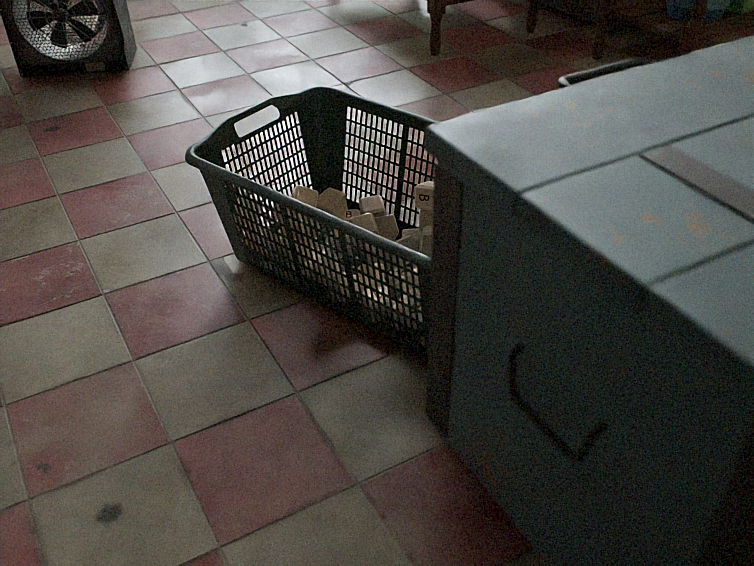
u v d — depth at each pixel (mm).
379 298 1240
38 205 1656
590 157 744
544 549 884
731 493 587
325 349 1286
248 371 1248
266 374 1242
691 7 1988
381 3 2650
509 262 760
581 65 2203
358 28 2464
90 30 2133
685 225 650
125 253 1512
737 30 1999
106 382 1233
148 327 1337
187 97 2075
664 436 637
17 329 1338
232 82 2148
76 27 2124
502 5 2615
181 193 1685
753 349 530
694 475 619
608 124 798
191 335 1319
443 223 850
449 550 986
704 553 636
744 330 545
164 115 1991
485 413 907
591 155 747
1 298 1407
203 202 1655
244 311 1367
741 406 552
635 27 2432
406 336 1256
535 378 785
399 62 2241
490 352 851
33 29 2116
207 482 1076
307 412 1176
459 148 763
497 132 788
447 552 984
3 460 1112
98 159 1812
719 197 679
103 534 1013
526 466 860
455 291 876
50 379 1241
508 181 711
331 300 1339
